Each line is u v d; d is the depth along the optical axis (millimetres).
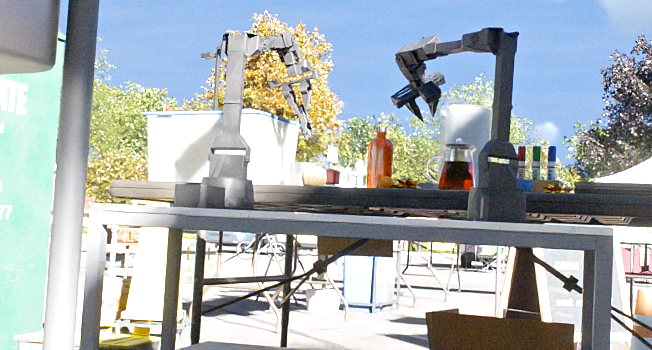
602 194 2116
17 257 3251
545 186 2262
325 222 1936
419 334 5906
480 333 2429
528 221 1823
